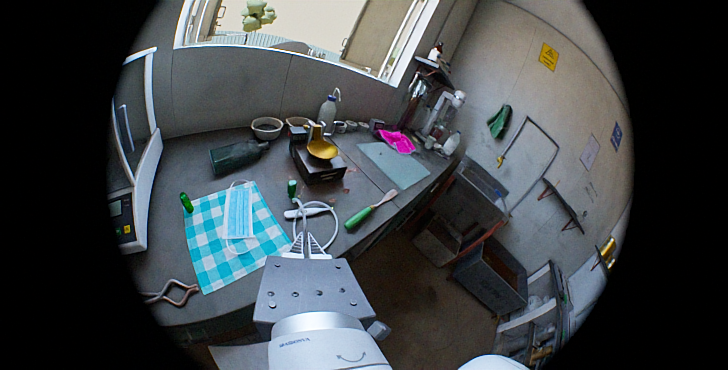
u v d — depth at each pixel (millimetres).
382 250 1227
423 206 1769
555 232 706
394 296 902
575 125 513
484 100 1143
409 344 576
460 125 1352
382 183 557
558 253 625
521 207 1015
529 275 857
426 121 1389
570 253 488
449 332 668
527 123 900
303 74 529
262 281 88
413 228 1583
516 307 597
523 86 846
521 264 961
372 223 393
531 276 817
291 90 539
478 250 1059
